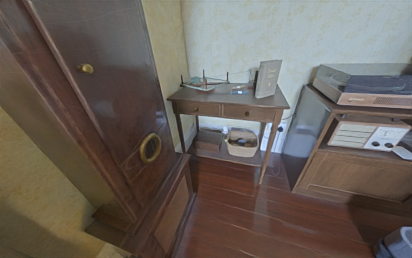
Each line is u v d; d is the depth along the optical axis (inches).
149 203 21.32
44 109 9.86
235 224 34.85
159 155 22.01
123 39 13.53
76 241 20.25
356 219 34.46
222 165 51.60
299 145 39.44
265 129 53.23
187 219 35.14
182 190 30.66
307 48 36.91
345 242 30.77
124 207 17.02
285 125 48.56
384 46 32.57
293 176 41.03
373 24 31.29
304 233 32.55
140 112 16.88
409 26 29.93
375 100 24.49
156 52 32.50
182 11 40.92
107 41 12.06
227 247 31.05
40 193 15.90
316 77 35.86
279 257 29.20
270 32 37.44
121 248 17.53
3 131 12.94
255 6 35.58
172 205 26.51
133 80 15.29
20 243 14.83
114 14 12.38
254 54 41.24
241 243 31.53
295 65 39.67
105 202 17.72
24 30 8.03
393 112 23.85
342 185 34.90
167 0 34.22
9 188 13.67
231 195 41.43
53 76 9.46
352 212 35.85
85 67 9.81
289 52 38.50
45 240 16.82
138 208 19.57
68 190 18.54
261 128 53.51
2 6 7.25
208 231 33.85
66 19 9.27
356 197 35.21
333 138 30.72
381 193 32.85
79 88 10.45
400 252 23.63
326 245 30.49
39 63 8.76
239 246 31.09
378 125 27.06
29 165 14.80
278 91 36.20
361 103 25.35
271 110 30.30
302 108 40.41
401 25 30.19
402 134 26.71
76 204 19.68
